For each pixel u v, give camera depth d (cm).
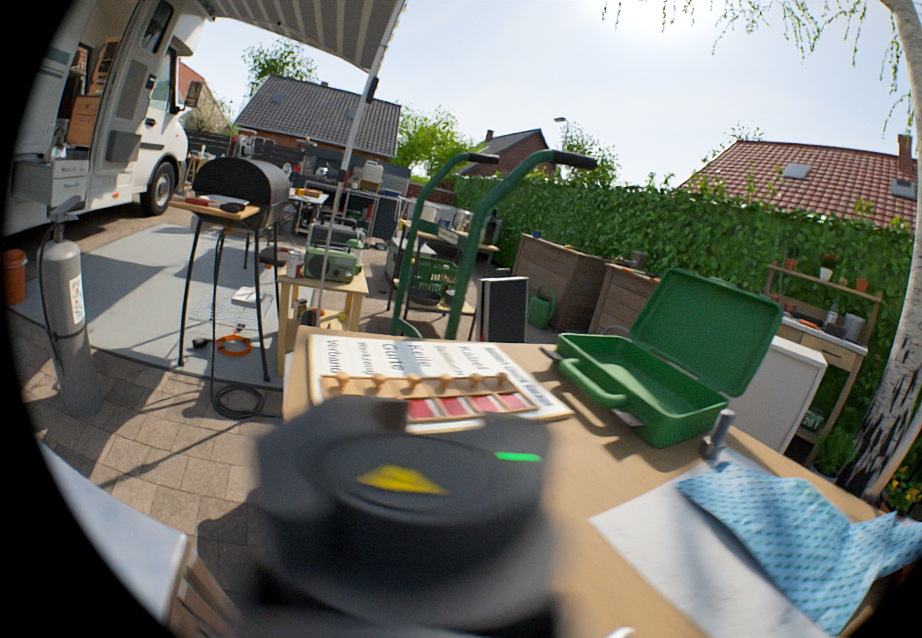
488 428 9.2
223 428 84.8
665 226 333.7
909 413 79.2
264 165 122.2
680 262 304.9
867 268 142.1
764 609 10.5
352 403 9.4
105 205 150.8
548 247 363.3
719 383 47.1
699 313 57.4
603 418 41.1
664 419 35.0
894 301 130.8
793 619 8.2
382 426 10.8
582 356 50.4
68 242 41.7
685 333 57.6
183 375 96.4
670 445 35.8
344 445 6.0
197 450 68.5
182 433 70.4
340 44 286.0
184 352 109.6
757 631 8.5
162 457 55.8
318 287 131.6
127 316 103.0
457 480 5.5
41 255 27.7
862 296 141.6
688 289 62.2
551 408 39.7
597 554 18.8
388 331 224.7
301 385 30.3
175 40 225.0
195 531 41.7
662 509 24.3
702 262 285.0
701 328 55.5
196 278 184.7
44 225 97.4
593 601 14.2
